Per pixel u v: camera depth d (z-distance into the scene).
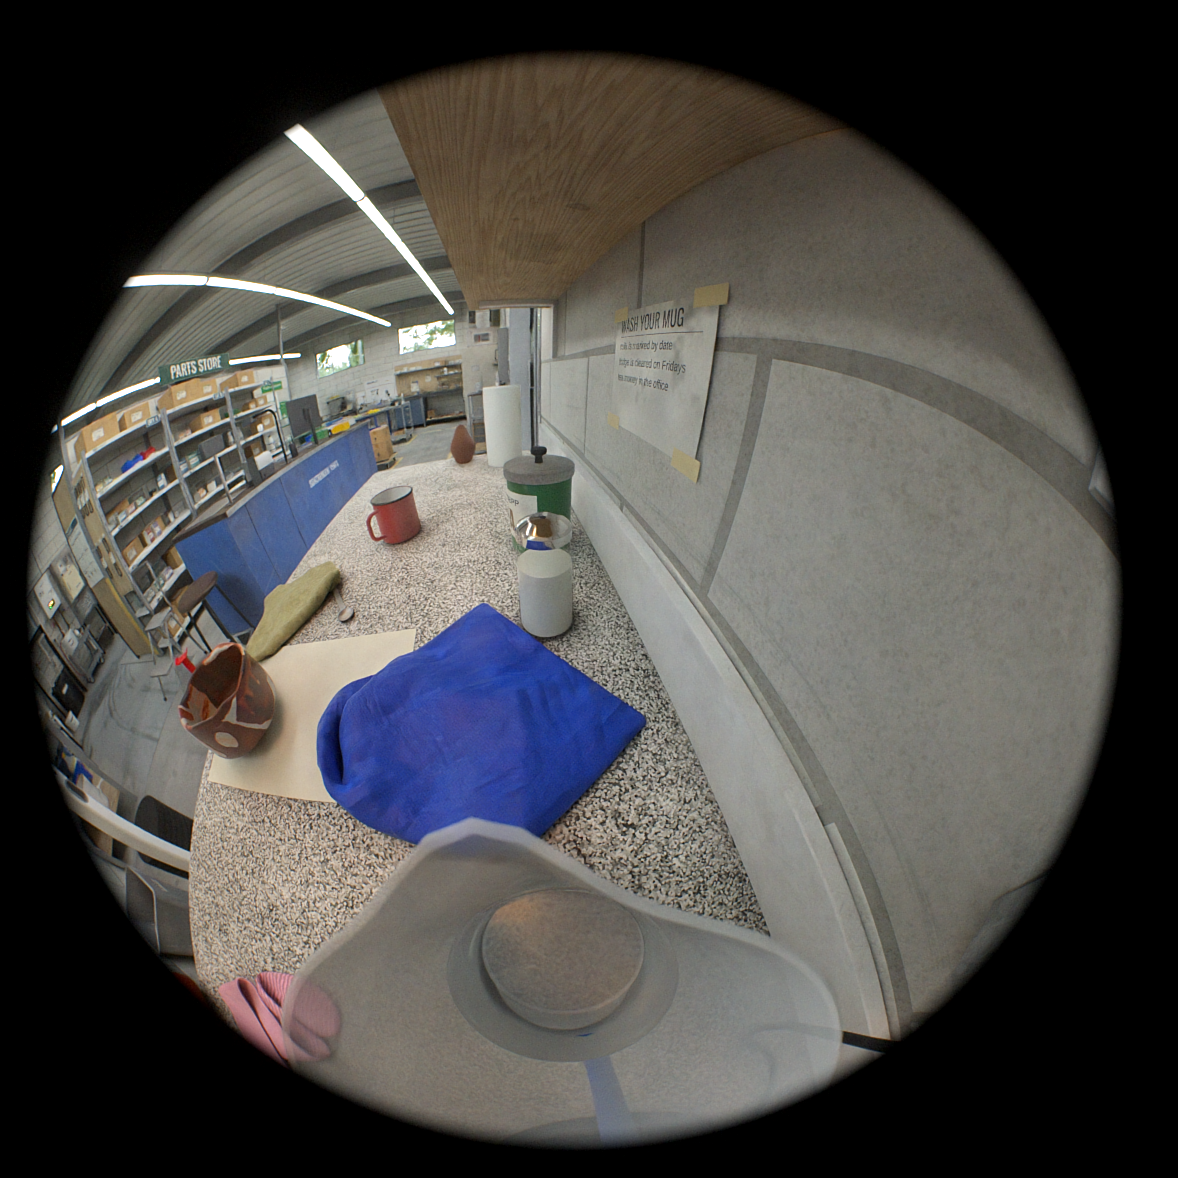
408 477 0.779
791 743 0.156
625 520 0.374
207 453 0.631
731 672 0.205
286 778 0.181
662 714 0.276
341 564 0.449
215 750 0.138
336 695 0.237
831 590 0.125
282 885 0.102
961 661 0.053
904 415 0.062
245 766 0.171
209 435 1.445
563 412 0.646
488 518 0.563
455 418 7.301
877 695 0.096
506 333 2.471
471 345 3.296
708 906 0.140
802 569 0.143
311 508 1.673
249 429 2.141
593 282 0.317
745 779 0.173
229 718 0.151
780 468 0.144
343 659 0.301
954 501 0.051
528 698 0.263
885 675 0.093
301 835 0.147
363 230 1.087
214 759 0.158
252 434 2.156
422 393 6.532
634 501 0.360
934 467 0.056
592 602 0.393
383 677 0.251
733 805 0.184
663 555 0.312
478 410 3.518
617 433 0.371
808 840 0.108
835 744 0.120
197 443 1.289
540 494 0.397
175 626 1.082
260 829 0.132
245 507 0.977
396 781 0.185
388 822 0.158
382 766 0.188
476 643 0.323
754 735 0.167
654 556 0.315
